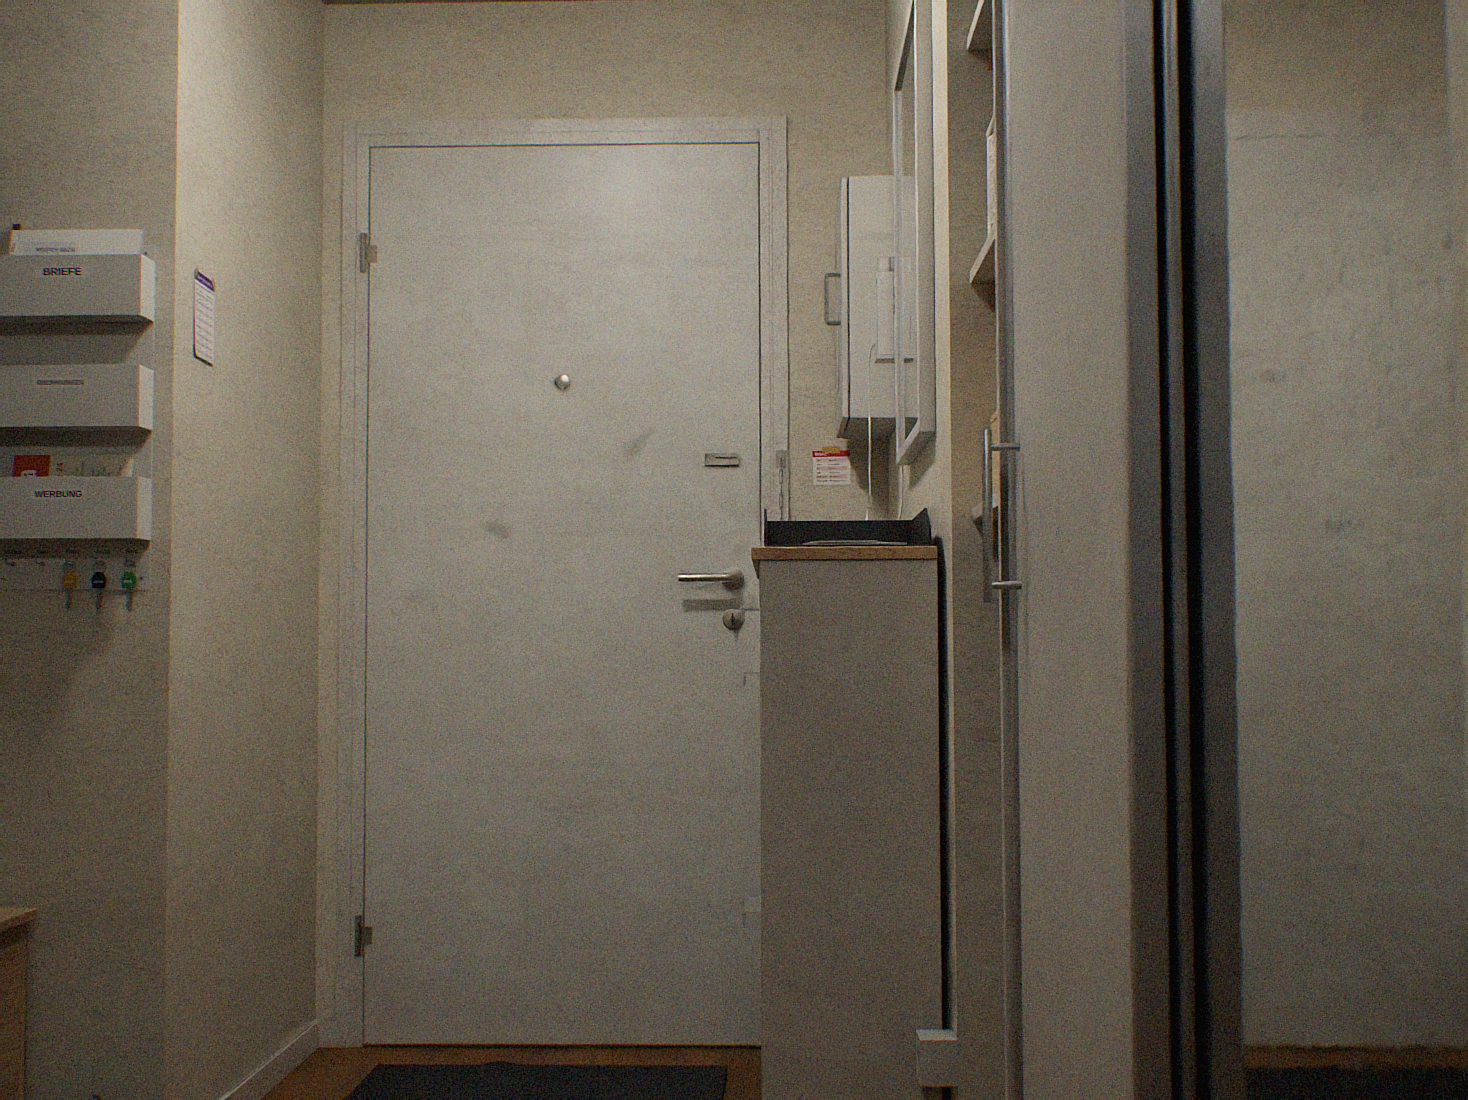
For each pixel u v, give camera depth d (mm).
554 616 3839
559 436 3860
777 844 2551
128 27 2972
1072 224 1605
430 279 3887
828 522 2926
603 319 3871
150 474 2928
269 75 3505
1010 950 1992
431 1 3923
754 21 3911
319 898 3831
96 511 2863
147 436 2931
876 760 2553
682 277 3872
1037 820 1840
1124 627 1375
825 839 2549
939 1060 2436
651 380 3861
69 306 2883
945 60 2535
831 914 2543
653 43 3914
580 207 3886
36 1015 2886
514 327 3876
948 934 2556
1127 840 1368
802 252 3880
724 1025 3781
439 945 3807
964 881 2452
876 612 2565
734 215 3876
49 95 2970
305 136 3772
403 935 3810
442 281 3886
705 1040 3780
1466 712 658
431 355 3877
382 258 3892
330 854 3836
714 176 3882
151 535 2924
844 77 3898
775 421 3849
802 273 3877
